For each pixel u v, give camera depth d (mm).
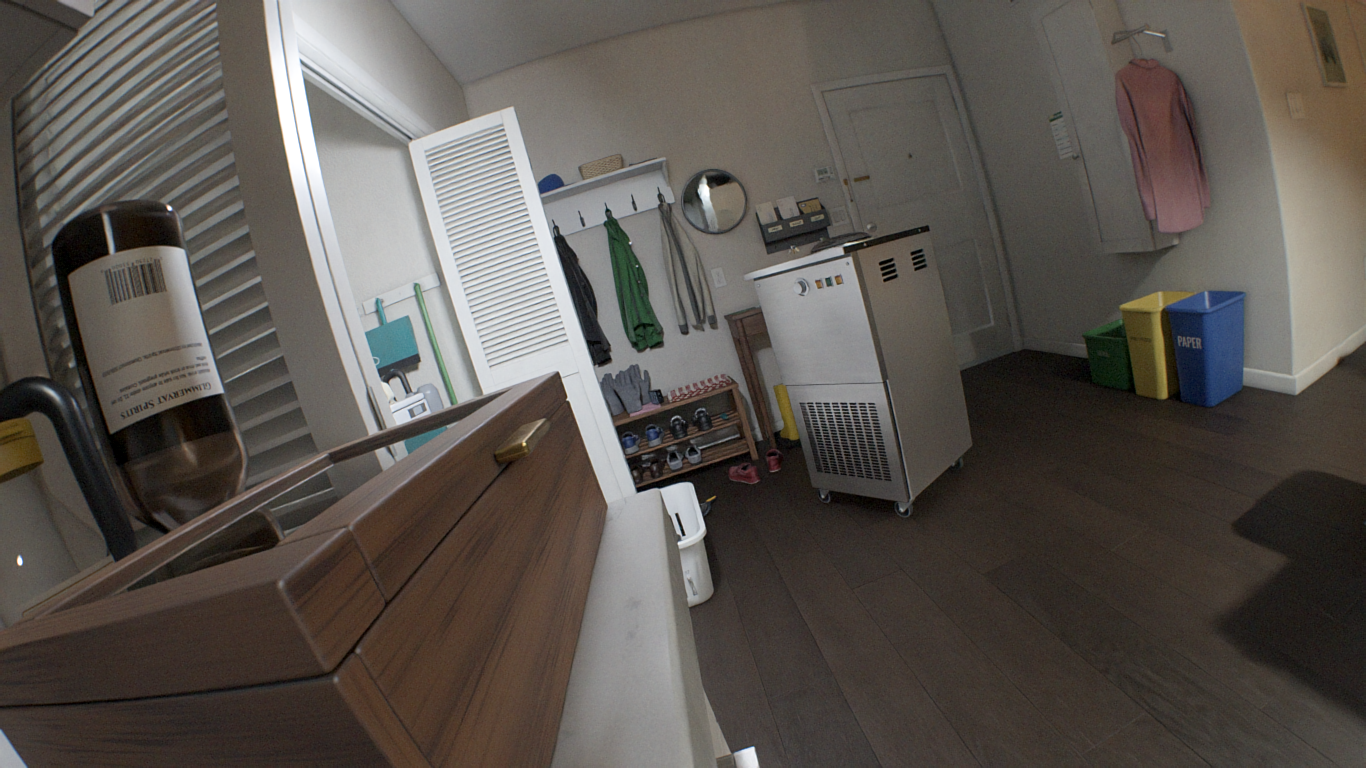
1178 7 1468
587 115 2944
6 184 279
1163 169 1656
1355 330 1597
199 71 344
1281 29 1272
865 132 3164
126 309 177
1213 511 1239
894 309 1793
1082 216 2596
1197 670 816
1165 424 1831
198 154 393
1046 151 2675
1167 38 1597
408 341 2173
